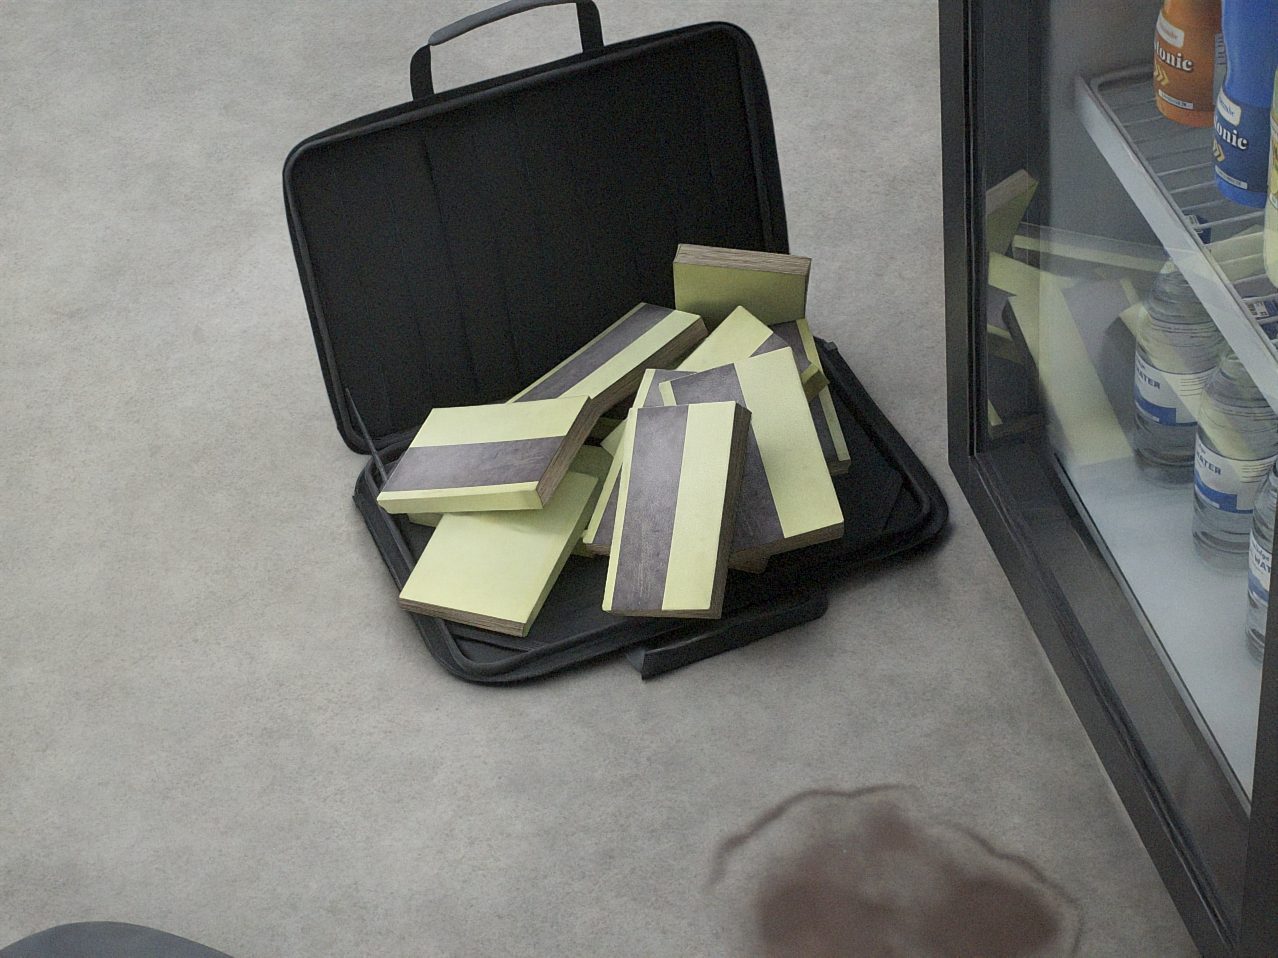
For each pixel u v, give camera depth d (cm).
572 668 217.1
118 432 243.6
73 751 215.1
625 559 217.2
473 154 230.2
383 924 199.5
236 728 215.4
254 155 273.9
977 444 205.8
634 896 199.5
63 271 262.2
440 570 220.7
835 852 200.9
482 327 237.4
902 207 258.3
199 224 266.0
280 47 288.3
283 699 217.3
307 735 214.2
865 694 212.3
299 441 240.6
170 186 271.2
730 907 197.9
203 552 231.0
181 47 290.0
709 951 195.1
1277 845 156.9
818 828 202.7
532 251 235.9
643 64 231.9
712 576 211.0
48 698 219.7
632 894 199.6
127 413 245.5
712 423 214.7
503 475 222.0
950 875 198.3
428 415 239.3
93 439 243.2
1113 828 200.3
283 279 258.3
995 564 221.7
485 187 231.9
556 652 216.4
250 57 287.4
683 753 209.4
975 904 196.1
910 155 264.3
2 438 244.4
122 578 229.4
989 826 201.5
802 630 218.1
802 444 217.4
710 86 234.9
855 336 244.7
